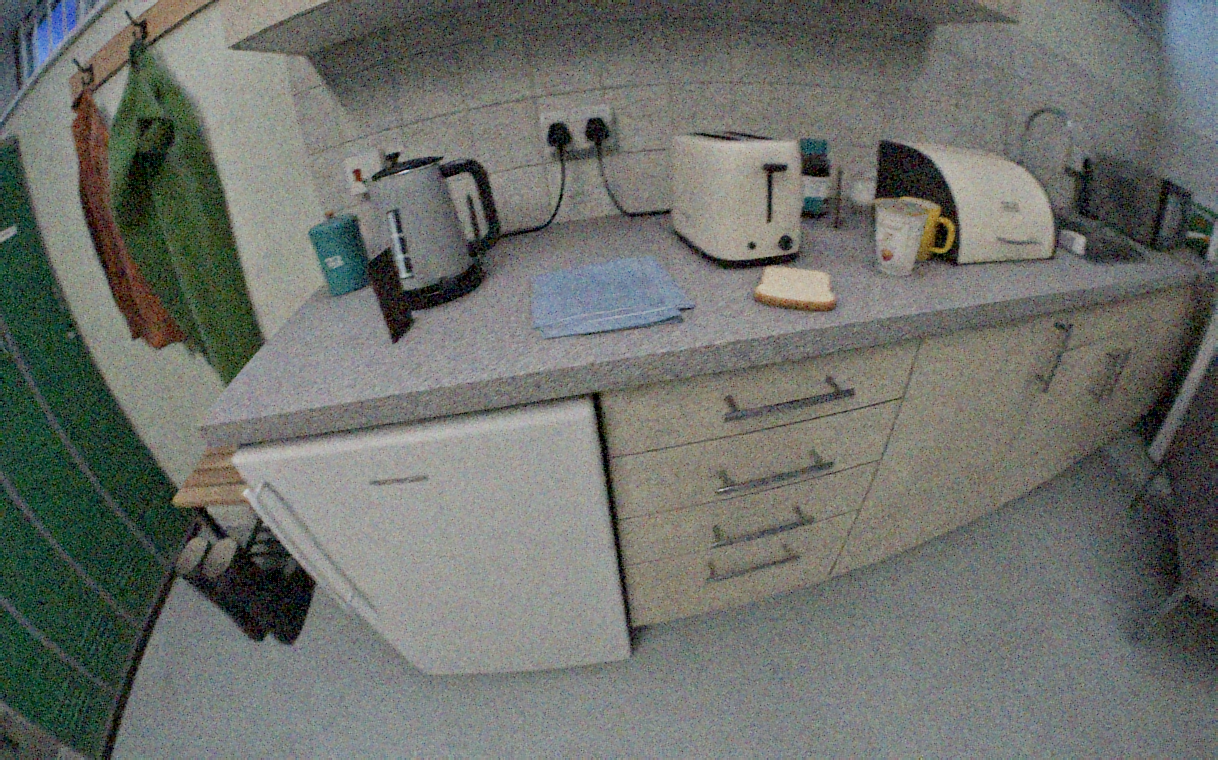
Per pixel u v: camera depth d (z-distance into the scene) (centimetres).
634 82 84.4
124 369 100.9
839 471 71.3
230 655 95.7
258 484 53.2
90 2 45.8
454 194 93.5
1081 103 82.3
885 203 57.4
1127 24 56.2
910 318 50.0
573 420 52.4
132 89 53.1
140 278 78.4
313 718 83.6
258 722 78.9
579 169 94.0
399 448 52.0
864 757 66.0
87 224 65.2
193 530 137.0
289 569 127.2
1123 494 91.9
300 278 98.0
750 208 60.3
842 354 56.9
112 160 55.7
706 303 57.1
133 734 59.8
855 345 51.3
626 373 49.6
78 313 85.9
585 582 72.5
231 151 77.2
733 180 58.4
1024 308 51.7
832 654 90.4
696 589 86.6
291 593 108.8
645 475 64.7
